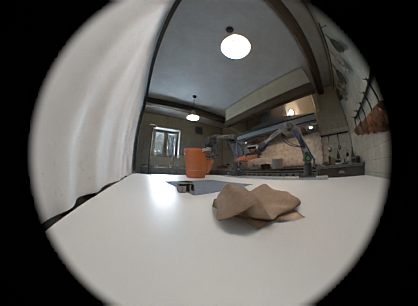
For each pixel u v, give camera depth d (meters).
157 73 1.495
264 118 2.343
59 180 0.050
